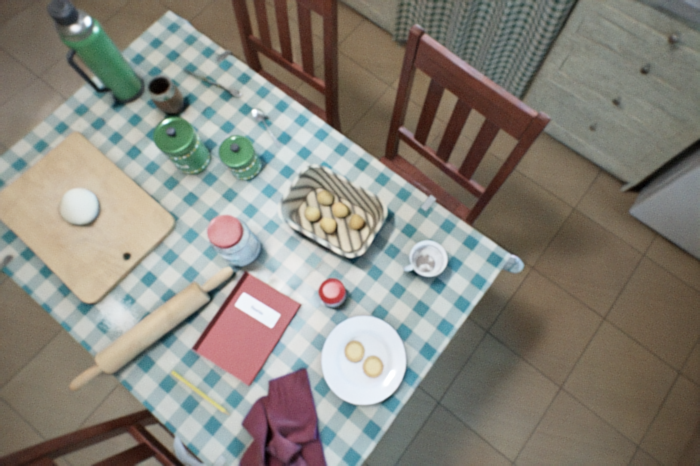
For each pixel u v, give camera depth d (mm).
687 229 1753
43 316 1818
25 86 2143
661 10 1267
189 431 999
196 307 1046
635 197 1975
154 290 1093
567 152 2040
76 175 1165
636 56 1422
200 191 1171
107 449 1671
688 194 1613
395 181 1180
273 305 1070
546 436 1686
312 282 1099
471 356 1772
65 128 1226
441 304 1083
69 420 1701
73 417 1704
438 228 1141
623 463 1658
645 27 1335
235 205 1159
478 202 1344
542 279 1865
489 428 1694
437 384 1741
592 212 1953
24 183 1158
